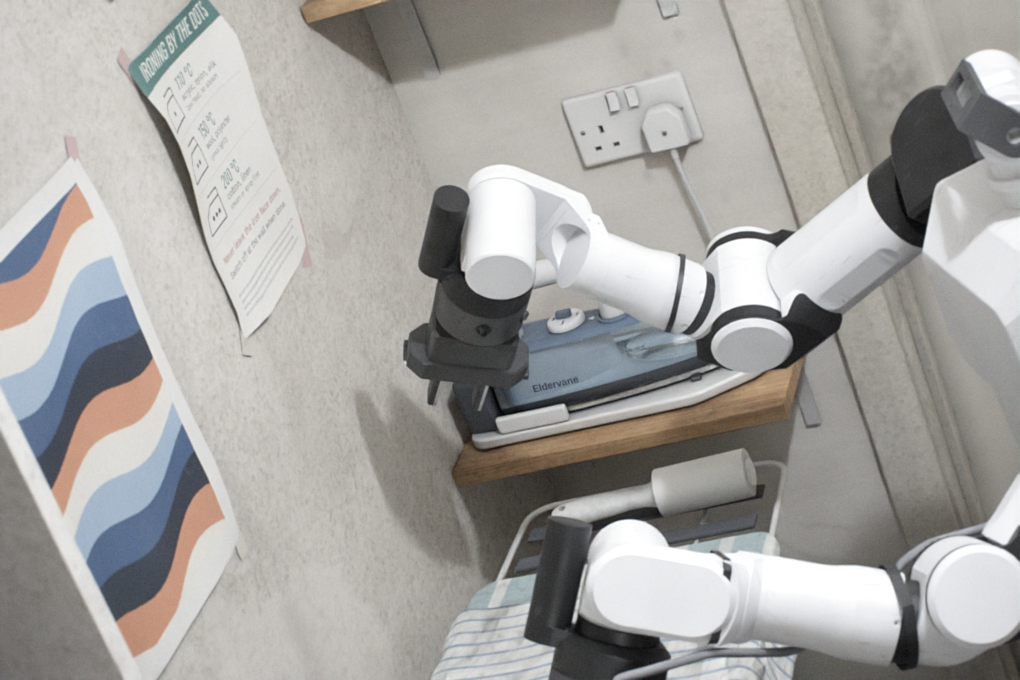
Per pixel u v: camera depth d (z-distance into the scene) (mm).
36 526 1381
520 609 2664
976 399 3123
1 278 2106
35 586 1401
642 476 3184
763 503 3164
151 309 2345
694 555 1903
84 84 2311
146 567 2229
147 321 2321
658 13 2885
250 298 2523
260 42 2682
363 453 2713
